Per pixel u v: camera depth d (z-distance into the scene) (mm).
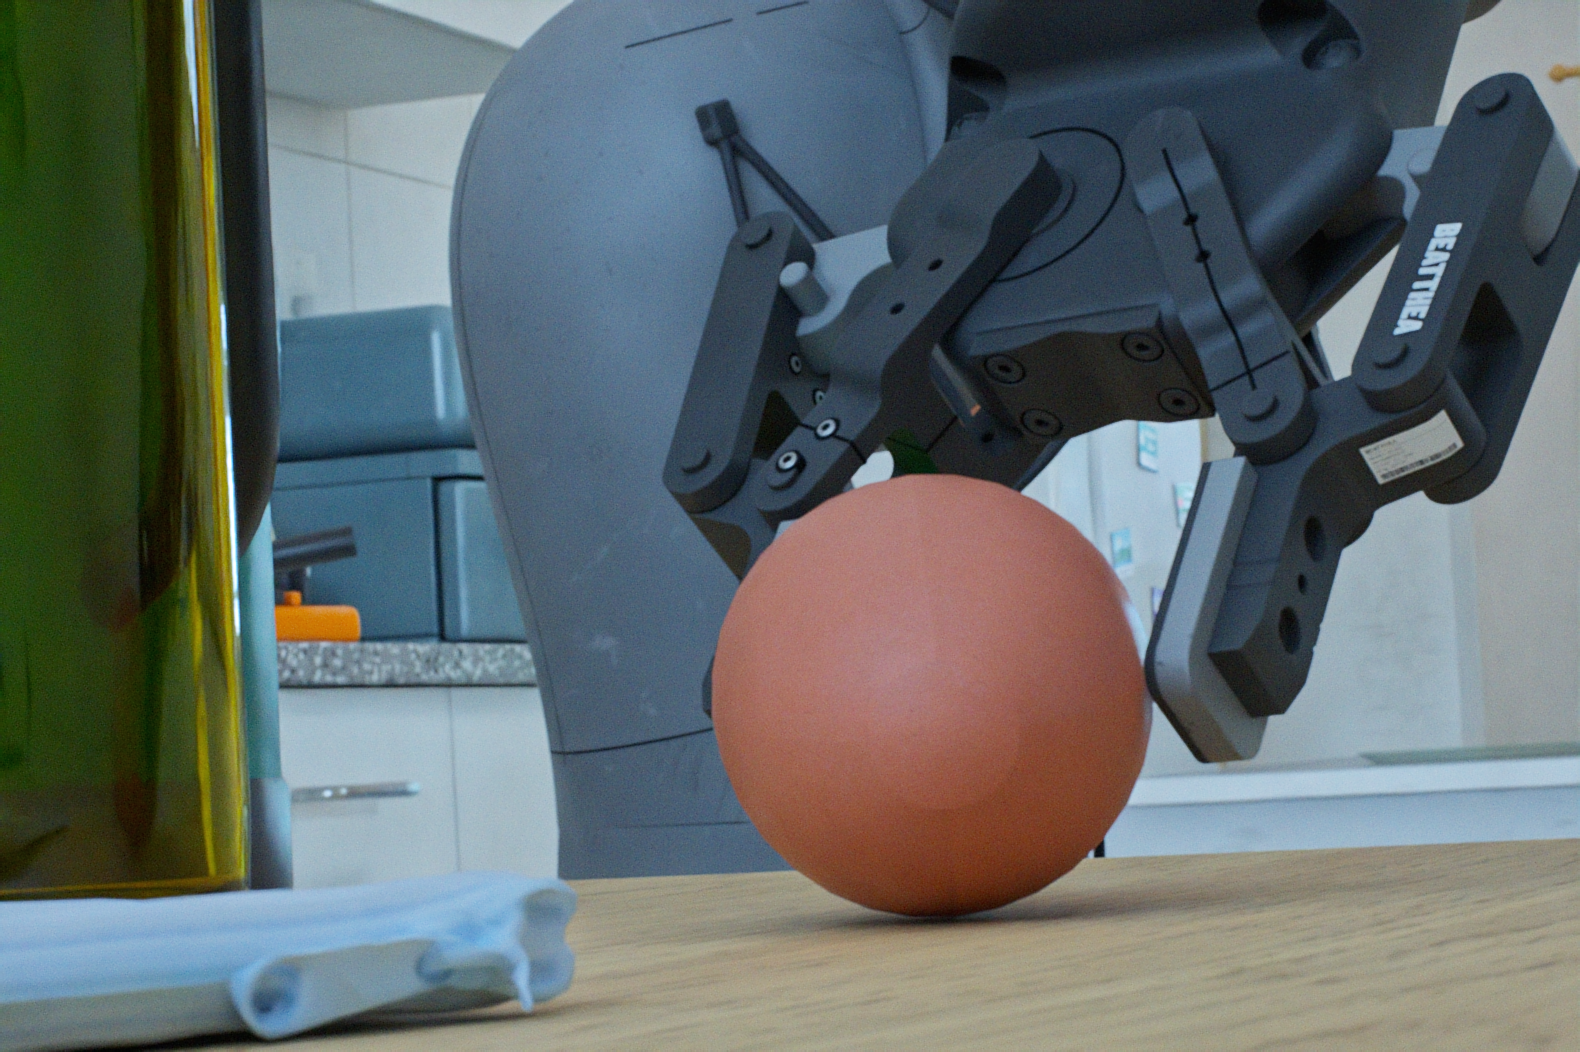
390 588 3665
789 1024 369
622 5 1362
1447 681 5782
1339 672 5835
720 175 1330
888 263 665
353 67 4053
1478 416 593
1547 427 9614
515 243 1348
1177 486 4816
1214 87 641
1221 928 507
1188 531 578
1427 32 649
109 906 375
